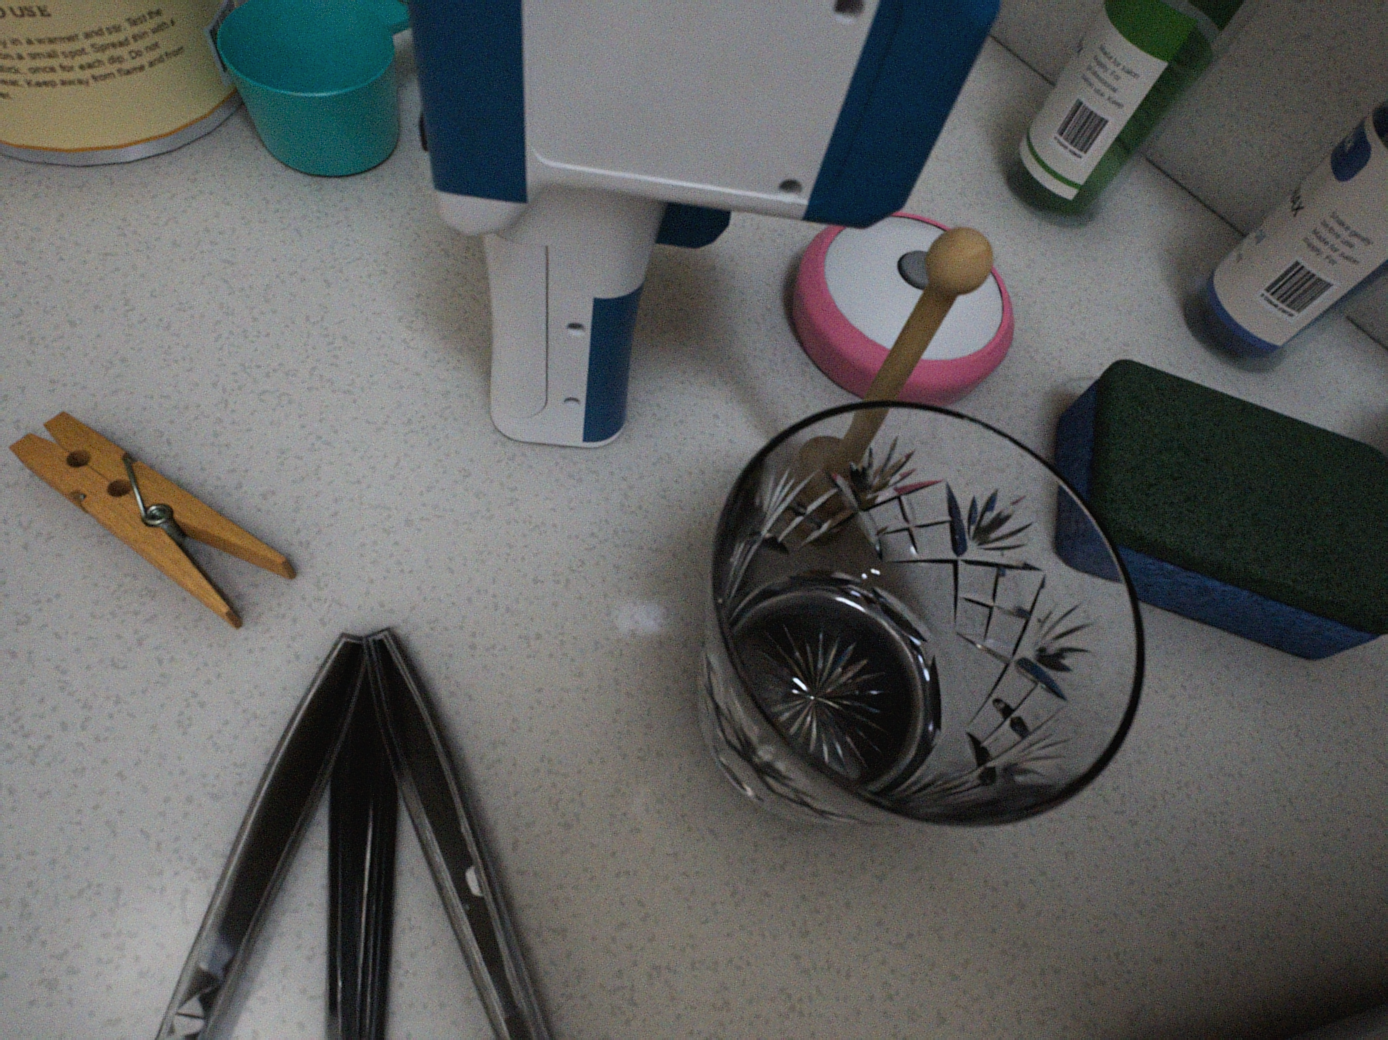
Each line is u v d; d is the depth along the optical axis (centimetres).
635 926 18.9
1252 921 21.6
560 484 23.6
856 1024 18.8
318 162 26.4
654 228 17.3
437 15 12.3
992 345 26.3
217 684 19.5
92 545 20.5
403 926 18.0
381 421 23.5
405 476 22.8
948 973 19.6
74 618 19.6
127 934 17.1
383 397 23.8
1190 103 33.6
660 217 17.2
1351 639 23.9
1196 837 22.3
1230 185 34.1
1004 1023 19.4
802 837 20.4
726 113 13.9
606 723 20.8
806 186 15.2
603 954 18.5
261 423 22.8
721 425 25.6
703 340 26.9
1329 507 24.3
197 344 23.5
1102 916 20.9
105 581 20.1
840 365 26.2
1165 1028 20.0
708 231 18.0
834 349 25.9
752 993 18.7
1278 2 29.7
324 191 26.8
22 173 25.0
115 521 19.6
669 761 20.7
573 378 21.4
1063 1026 19.6
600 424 23.3
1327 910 22.1
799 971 19.1
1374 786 24.1
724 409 25.8
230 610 19.2
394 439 23.3
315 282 25.2
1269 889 22.1
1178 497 23.4
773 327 27.7
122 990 16.6
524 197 15.4
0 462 21.0
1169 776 23.0
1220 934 21.3
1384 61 28.5
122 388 22.5
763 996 18.7
